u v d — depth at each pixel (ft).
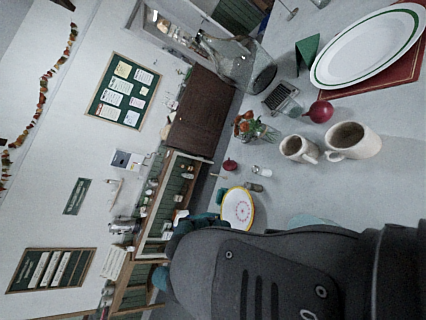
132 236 8.515
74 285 7.405
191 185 8.369
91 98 7.442
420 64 1.125
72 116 7.205
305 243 0.179
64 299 7.300
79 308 7.571
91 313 7.754
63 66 6.959
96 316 7.738
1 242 6.328
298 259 0.169
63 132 7.081
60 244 7.167
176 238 0.283
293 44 2.472
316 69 1.826
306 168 1.601
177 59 9.274
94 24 7.458
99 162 7.736
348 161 1.311
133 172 8.446
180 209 8.543
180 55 13.480
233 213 2.282
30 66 6.532
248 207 2.076
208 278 0.201
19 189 6.509
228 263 0.196
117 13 7.865
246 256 0.193
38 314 6.908
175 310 6.994
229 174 2.761
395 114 1.160
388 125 1.173
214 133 8.915
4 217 6.342
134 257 6.905
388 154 1.119
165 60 9.006
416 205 0.940
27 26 6.453
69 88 7.123
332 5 2.054
